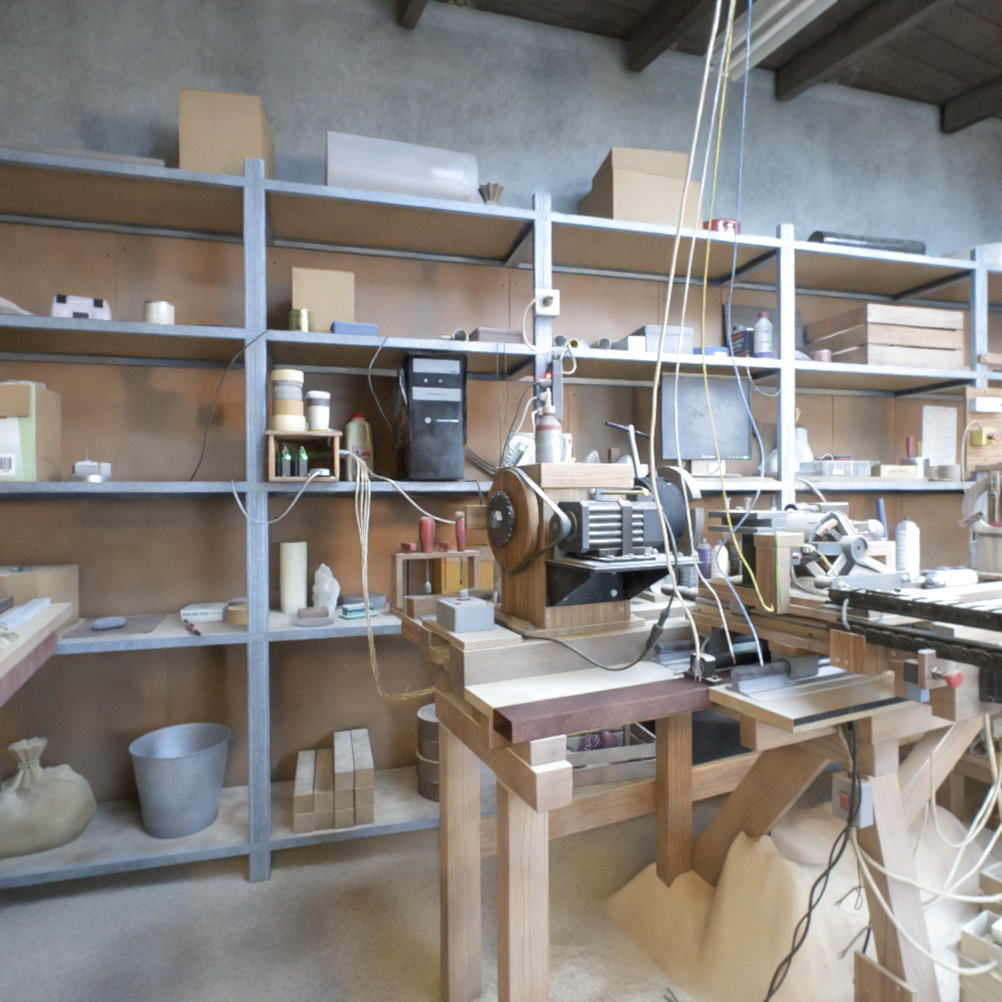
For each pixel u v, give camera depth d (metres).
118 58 2.227
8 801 1.869
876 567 1.291
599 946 1.647
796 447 2.824
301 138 2.386
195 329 1.881
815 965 1.388
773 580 1.230
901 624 1.221
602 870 1.983
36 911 1.802
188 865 2.024
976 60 2.812
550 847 2.114
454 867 1.441
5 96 2.140
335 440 1.915
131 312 2.214
